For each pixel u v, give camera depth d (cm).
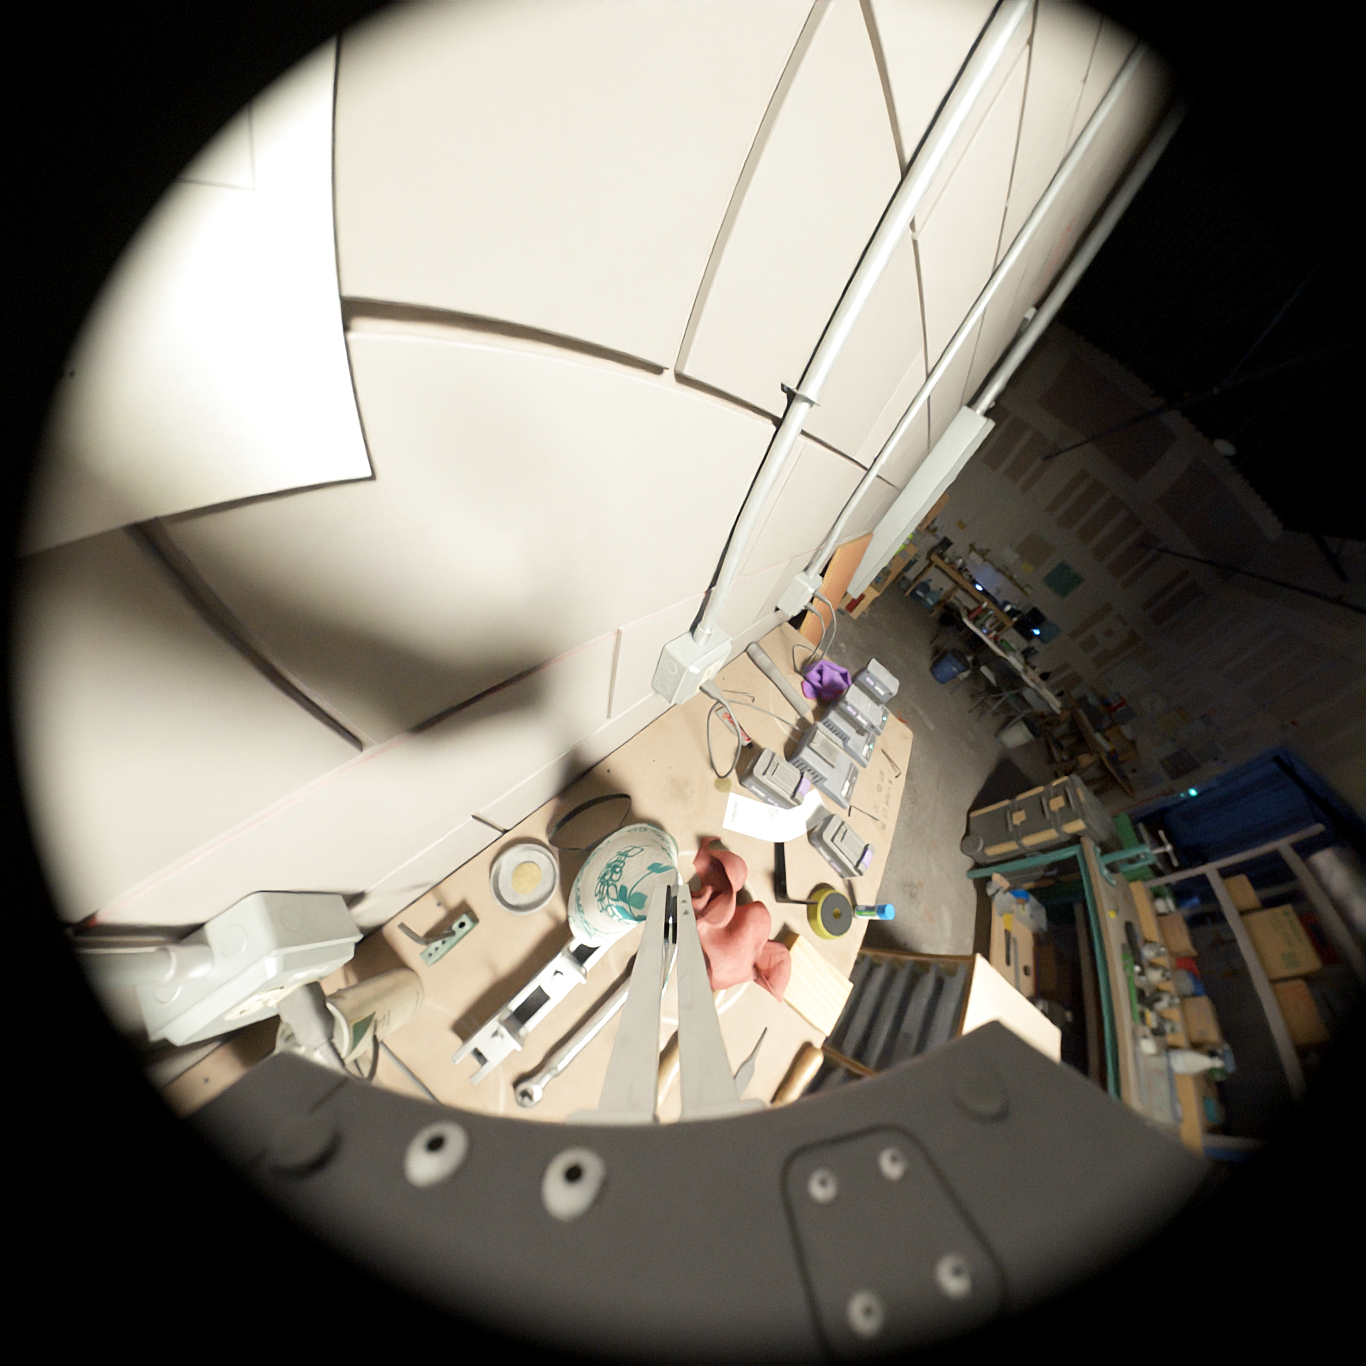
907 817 172.0
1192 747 179.8
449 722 16.0
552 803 40.3
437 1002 18.2
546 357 8.0
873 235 11.5
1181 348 108.3
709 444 18.1
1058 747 340.8
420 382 5.7
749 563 40.1
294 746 7.6
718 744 60.2
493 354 6.7
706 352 12.5
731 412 17.2
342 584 7.1
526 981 24.1
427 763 16.1
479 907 27.2
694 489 20.5
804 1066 25.1
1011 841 139.9
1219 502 181.6
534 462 10.7
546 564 15.1
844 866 47.9
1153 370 167.8
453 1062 14.8
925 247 14.6
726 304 10.8
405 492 7.4
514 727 22.6
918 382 37.3
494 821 30.1
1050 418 289.2
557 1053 19.4
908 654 336.4
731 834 48.7
